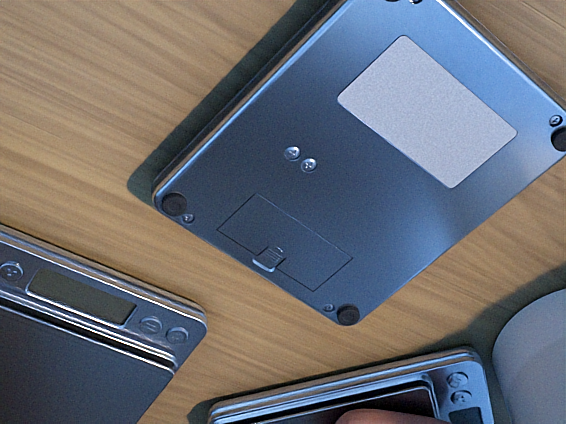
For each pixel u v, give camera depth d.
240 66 0.328
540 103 0.326
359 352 0.420
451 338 0.419
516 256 0.392
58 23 0.314
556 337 0.387
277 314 0.403
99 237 0.371
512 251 0.390
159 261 0.380
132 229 0.369
